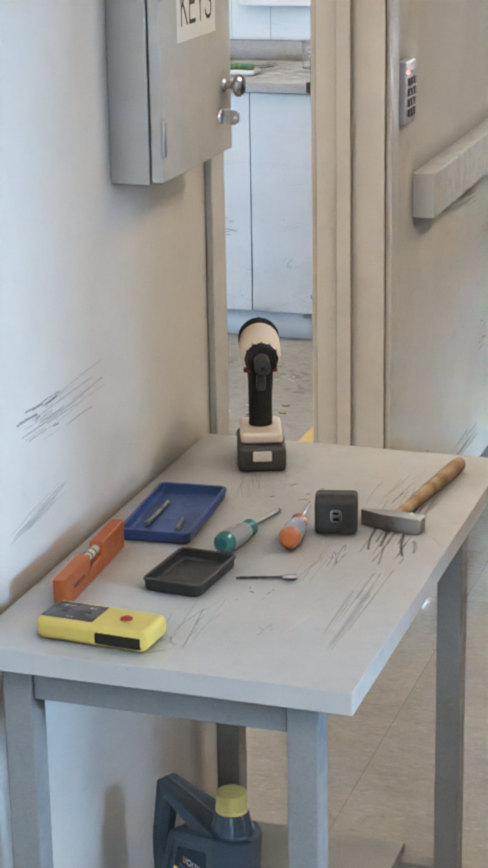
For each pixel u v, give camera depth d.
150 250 2.973
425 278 4.685
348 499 2.777
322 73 4.222
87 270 2.751
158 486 2.951
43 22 2.548
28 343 2.584
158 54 2.730
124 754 3.042
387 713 4.191
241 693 2.355
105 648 2.440
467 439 5.299
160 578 2.645
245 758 3.364
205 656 2.412
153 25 2.719
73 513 2.774
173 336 3.097
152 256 2.983
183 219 3.096
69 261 2.689
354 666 2.378
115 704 2.457
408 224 4.484
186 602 2.574
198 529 2.811
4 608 2.581
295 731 2.382
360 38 4.174
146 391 3.005
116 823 3.033
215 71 2.948
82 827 2.902
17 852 2.564
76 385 2.747
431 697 4.261
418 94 4.473
